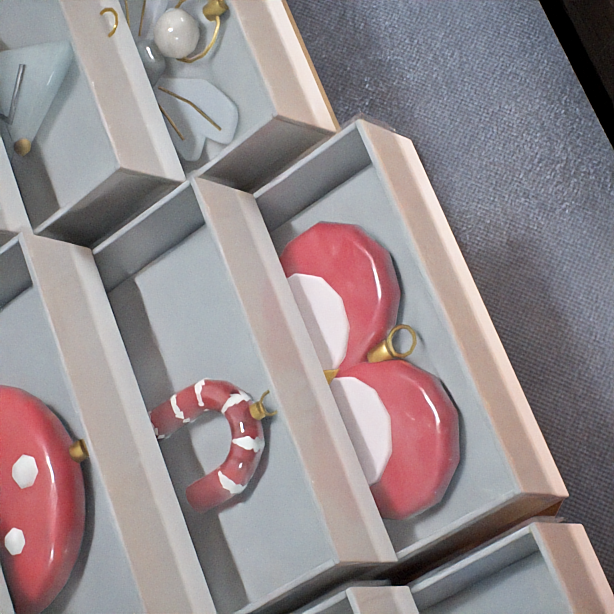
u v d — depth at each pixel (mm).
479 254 583
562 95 609
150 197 508
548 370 565
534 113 606
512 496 449
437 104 608
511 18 623
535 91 610
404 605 456
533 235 586
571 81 611
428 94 610
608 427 557
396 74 613
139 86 517
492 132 603
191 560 464
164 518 464
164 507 467
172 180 504
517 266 581
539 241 585
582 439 555
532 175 596
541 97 609
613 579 536
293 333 486
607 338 570
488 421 456
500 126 604
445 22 622
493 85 611
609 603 456
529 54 616
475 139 602
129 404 479
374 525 465
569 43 670
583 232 586
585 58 658
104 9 521
